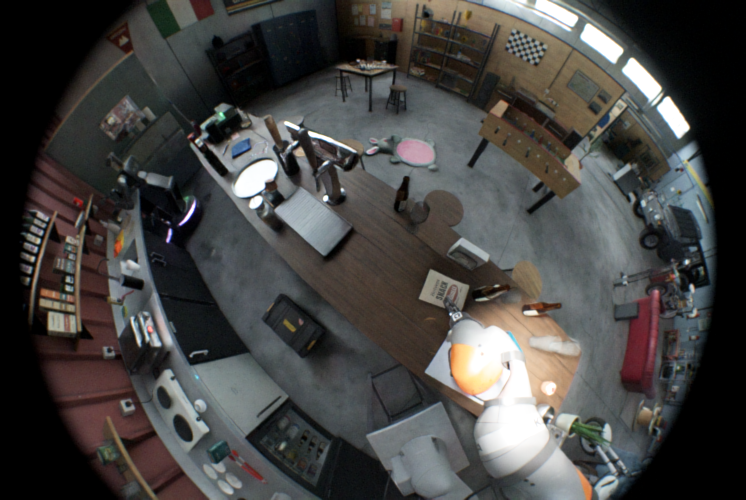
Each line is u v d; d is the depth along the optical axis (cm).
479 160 236.4
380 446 55.6
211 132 101.0
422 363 66.1
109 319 59.6
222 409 69.8
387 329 70.8
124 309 73.2
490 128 160.9
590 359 133.6
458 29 188.3
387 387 145.4
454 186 216.7
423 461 43.6
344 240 83.2
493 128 158.2
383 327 71.1
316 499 47.9
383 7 206.8
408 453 50.5
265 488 46.9
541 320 69.2
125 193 86.7
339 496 57.6
